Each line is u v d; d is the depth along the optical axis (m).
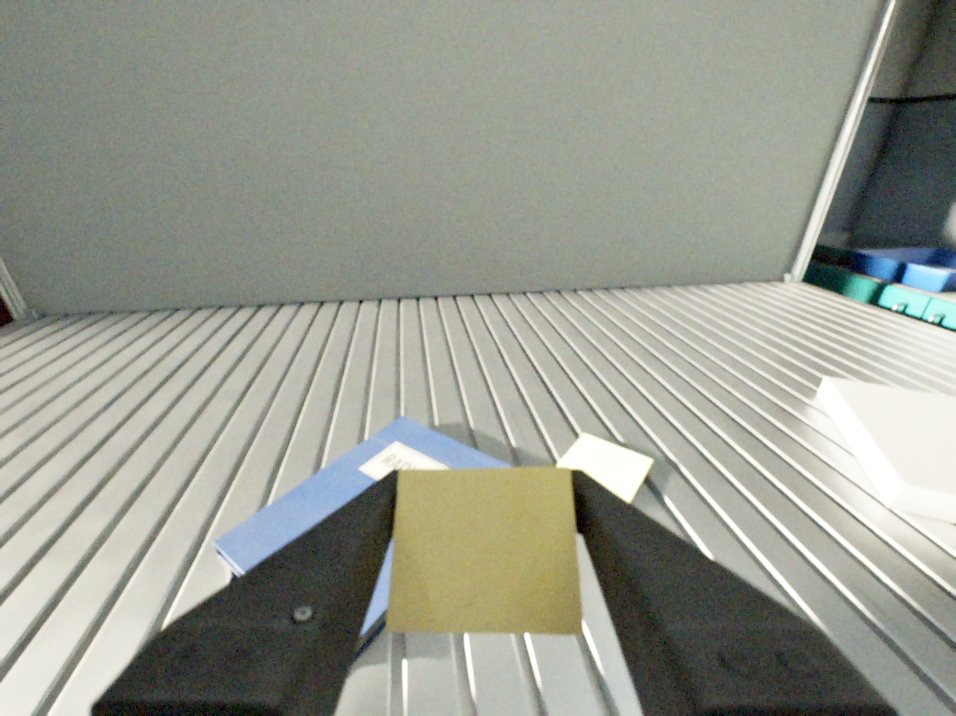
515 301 0.885
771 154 0.897
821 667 0.056
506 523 0.109
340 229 0.817
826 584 0.305
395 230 0.836
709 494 0.386
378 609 0.271
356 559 0.083
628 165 0.856
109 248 0.762
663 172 0.875
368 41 0.690
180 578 0.313
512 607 0.101
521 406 0.519
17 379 0.571
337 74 0.704
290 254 0.822
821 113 0.875
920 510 0.361
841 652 0.058
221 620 0.065
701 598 0.069
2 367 0.602
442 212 0.836
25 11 0.603
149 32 0.638
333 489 0.367
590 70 0.766
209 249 0.793
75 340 0.690
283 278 0.841
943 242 1.355
